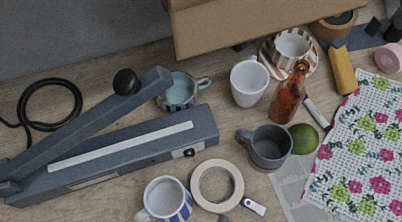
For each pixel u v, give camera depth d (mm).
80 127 584
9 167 658
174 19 542
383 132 794
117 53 924
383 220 719
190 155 746
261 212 727
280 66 856
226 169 753
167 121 757
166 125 753
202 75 883
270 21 628
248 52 905
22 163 642
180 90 848
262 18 612
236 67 765
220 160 762
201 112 761
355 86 801
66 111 859
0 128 849
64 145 613
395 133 792
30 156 634
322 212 732
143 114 846
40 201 753
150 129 751
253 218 733
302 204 740
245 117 829
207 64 896
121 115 578
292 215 732
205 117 756
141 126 755
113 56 920
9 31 762
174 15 534
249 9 578
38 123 839
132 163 725
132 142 734
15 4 707
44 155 625
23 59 849
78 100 866
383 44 890
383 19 920
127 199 763
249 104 796
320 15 663
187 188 733
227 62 895
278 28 656
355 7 677
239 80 821
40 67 892
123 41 895
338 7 658
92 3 757
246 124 821
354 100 829
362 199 737
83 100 870
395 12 886
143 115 845
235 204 721
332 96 841
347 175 758
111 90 878
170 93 846
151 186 702
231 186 763
